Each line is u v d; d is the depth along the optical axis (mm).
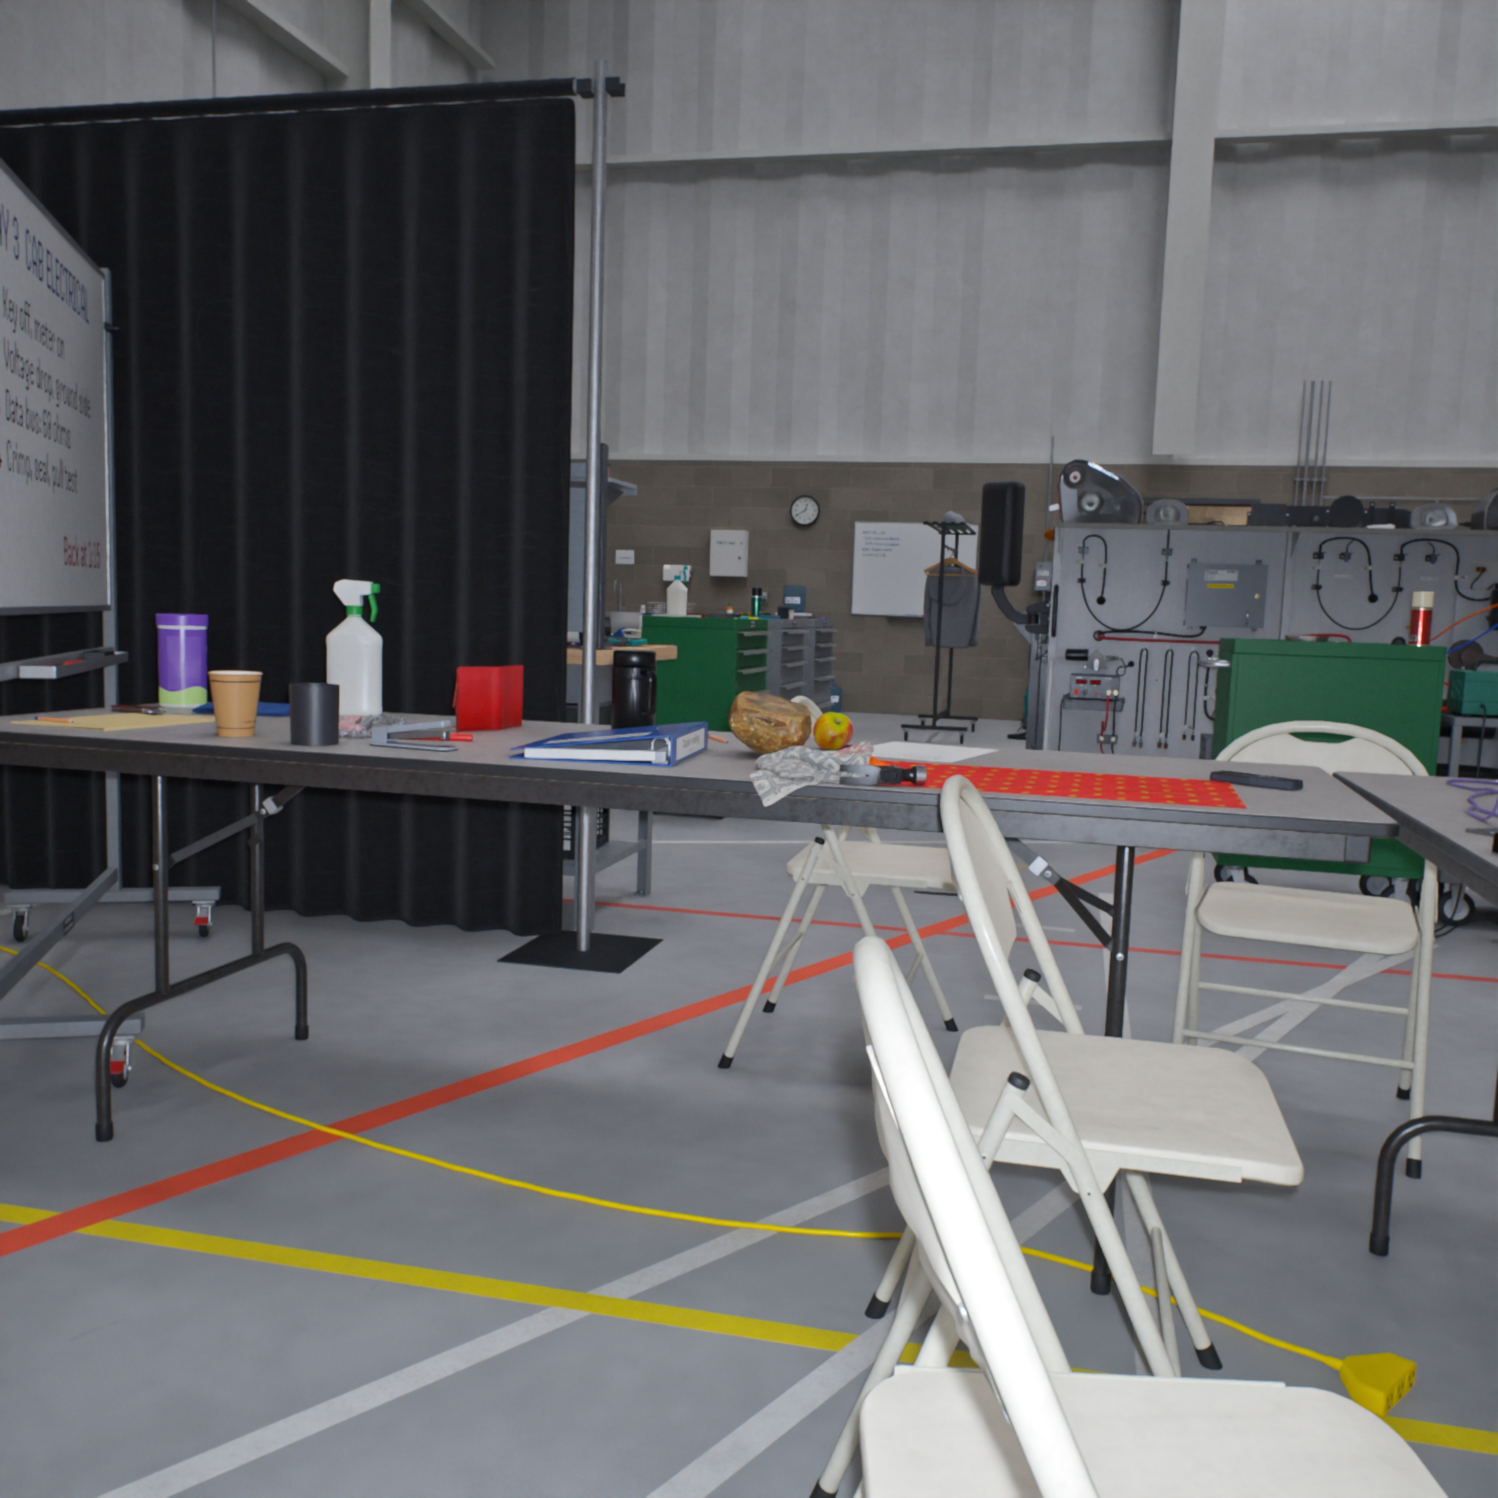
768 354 13797
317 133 3851
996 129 13042
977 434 13364
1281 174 12528
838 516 13649
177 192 3996
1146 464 12935
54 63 8406
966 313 13304
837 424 13709
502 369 3825
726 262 13756
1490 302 12236
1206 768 2413
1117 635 6790
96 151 4009
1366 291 12485
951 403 13435
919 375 13454
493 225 3765
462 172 3786
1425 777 2388
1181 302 12452
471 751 2280
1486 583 6388
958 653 13514
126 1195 2236
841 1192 2343
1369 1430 945
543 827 3922
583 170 14007
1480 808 1950
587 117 13977
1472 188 12214
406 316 3874
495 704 2665
